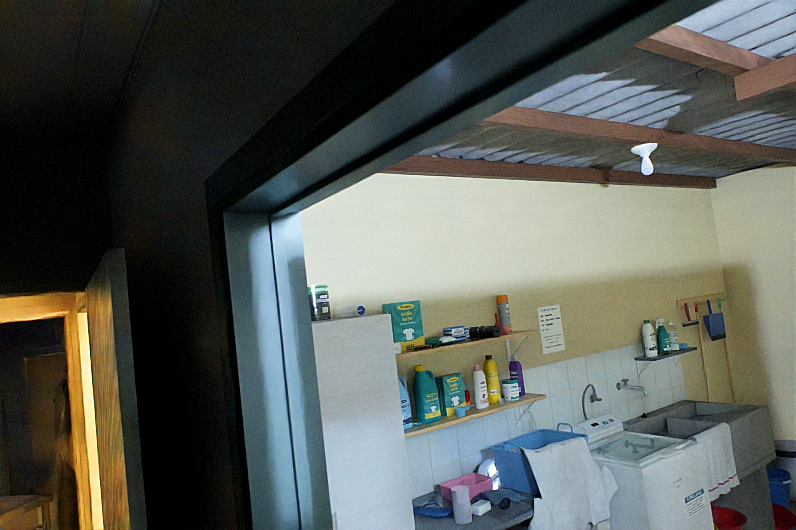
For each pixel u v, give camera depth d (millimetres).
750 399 4884
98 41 1492
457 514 2597
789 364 4618
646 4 415
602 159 3807
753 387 4858
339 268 2806
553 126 2566
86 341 3926
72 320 3920
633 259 4258
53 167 2152
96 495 3847
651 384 4189
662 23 461
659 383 4249
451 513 2617
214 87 1023
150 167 1542
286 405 1040
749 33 2032
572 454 2775
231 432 1029
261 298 1038
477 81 539
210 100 1048
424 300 3084
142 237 1702
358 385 2281
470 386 3192
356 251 2875
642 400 4101
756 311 4803
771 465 4498
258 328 1028
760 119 3162
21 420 6641
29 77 1646
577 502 2683
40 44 1473
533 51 486
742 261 4873
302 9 705
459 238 3285
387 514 2284
